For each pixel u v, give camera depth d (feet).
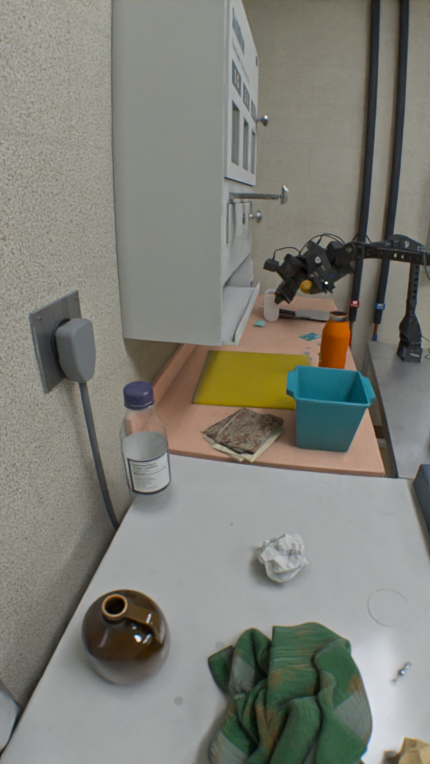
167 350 3.312
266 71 4.981
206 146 1.790
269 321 4.918
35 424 1.504
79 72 1.424
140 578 1.489
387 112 4.902
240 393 3.146
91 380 1.995
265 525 1.801
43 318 1.479
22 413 1.411
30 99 1.170
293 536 1.563
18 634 1.318
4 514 1.294
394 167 5.074
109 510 2.110
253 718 0.866
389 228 5.474
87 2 1.329
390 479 2.087
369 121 4.859
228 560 1.601
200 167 1.843
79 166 1.600
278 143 5.447
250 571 1.545
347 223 5.776
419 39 4.296
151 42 1.589
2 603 1.239
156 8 1.504
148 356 2.853
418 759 0.689
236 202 2.512
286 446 2.515
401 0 3.969
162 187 1.922
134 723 0.929
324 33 4.556
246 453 2.393
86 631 1.001
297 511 1.887
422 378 4.691
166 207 1.965
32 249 1.373
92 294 1.912
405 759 0.709
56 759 0.789
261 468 2.213
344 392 2.689
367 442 2.540
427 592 1.375
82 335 1.596
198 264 2.071
